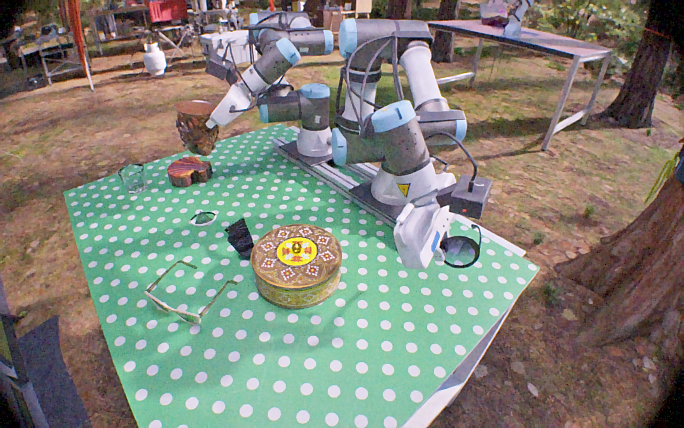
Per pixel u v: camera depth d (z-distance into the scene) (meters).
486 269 0.753
